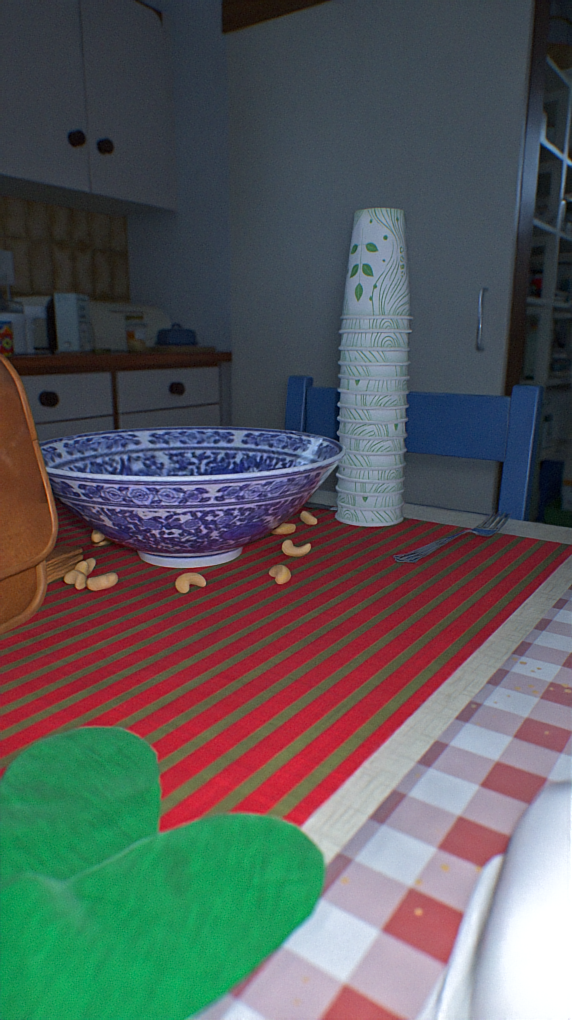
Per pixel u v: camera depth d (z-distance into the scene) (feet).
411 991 0.734
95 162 8.025
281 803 1.034
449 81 6.792
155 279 9.726
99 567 2.084
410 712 1.286
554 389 12.931
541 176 10.721
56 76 7.467
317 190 7.839
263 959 0.765
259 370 8.796
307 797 1.048
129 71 8.234
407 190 7.244
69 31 7.518
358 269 2.375
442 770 1.110
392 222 2.331
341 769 1.116
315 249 8.000
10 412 1.575
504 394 7.230
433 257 7.225
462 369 7.281
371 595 1.867
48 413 7.028
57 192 8.069
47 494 1.652
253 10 7.801
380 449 2.478
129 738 1.187
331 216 7.803
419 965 0.765
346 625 1.672
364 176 7.486
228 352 9.024
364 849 0.938
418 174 7.145
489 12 6.467
